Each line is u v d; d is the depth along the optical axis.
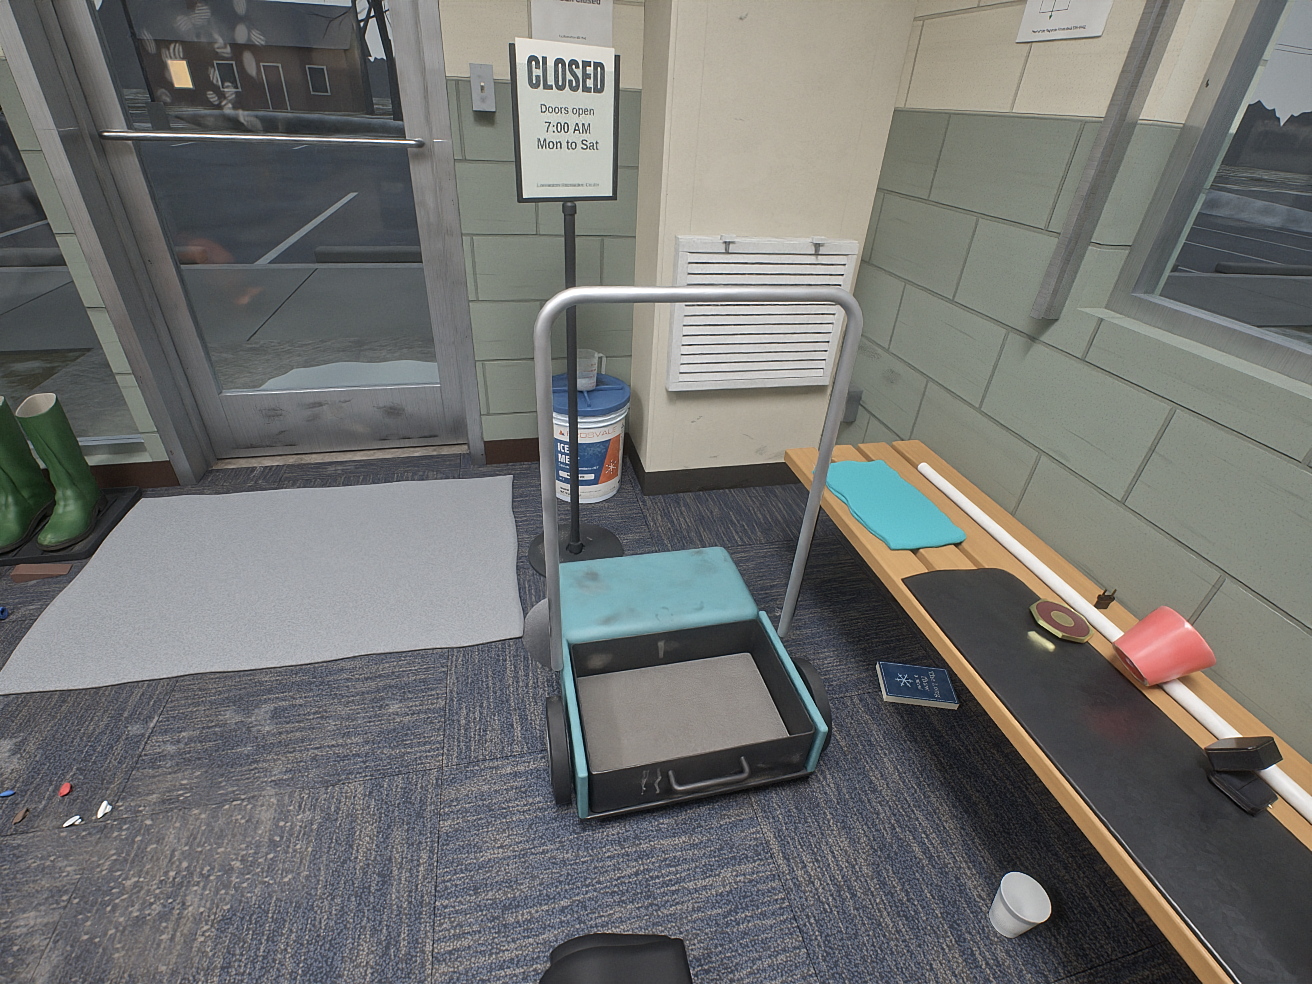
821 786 1.256
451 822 1.148
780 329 1.871
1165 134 1.012
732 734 1.248
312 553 1.773
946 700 1.436
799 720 1.212
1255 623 0.910
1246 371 0.906
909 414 1.695
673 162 1.587
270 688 1.375
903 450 1.589
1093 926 1.052
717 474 2.172
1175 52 0.948
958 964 0.995
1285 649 0.873
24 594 1.566
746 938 1.013
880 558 1.192
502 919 1.015
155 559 1.706
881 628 1.660
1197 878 0.692
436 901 1.032
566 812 1.179
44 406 1.740
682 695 1.324
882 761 1.313
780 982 0.962
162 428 1.920
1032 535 1.290
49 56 1.454
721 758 1.116
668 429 2.026
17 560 1.646
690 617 1.380
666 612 1.383
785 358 1.929
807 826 1.183
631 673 1.368
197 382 2.015
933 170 1.517
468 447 2.331
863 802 1.231
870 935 1.026
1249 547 0.911
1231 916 0.657
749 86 1.531
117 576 1.635
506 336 2.029
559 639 1.178
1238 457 0.916
